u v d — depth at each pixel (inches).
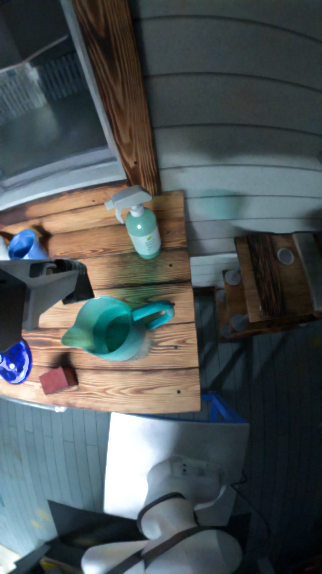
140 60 8.80
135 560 4.28
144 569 3.63
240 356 48.40
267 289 25.33
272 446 38.53
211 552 4.34
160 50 8.16
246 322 35.98
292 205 22.93
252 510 31.04
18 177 19.97
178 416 44.69
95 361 18.95
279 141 14.68
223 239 30.67
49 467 40.34
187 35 7.05
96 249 23.44
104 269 22.37
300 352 46.51
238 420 20.17
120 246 23.22
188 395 17.07
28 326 4.54
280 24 4.89
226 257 36.24
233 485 15.15
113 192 19.93
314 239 27.91
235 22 5.67
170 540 5.82
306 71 7.84
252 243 27.87
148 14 5.53
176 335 19.16
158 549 5.11
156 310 13.13
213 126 14.03
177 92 11.29
